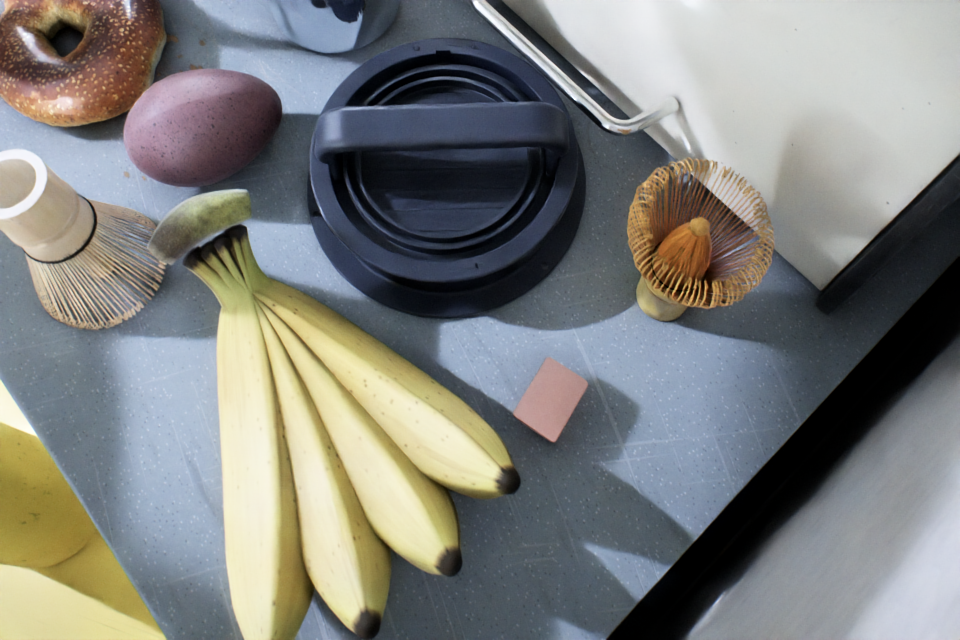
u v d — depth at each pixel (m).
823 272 0.461
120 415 0.458
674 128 0.490
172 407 0.459
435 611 0.418
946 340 0.493
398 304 0.477
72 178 0.515
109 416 0.458
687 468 0.444
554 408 0.438
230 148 0.476
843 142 0.419
